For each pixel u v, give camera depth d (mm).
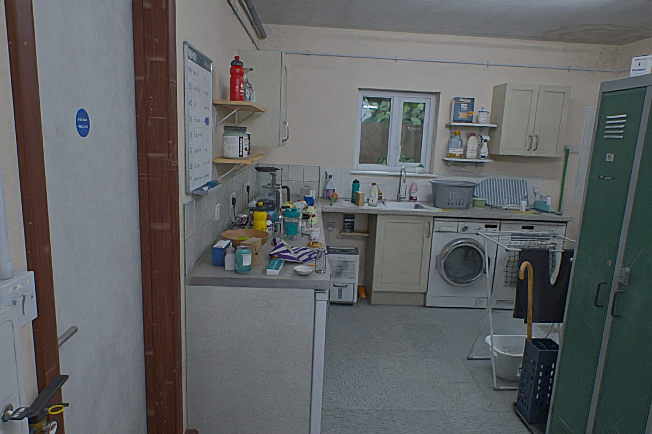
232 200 2887
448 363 3117
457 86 4315
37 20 992
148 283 1685
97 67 1276
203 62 2030
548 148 4165
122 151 1469
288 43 4170
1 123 735
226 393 1997
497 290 4125
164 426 1816
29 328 831
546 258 2593
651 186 1623
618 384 1753
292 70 4219
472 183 4186
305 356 1979
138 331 1673
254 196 4193
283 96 3113
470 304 4142
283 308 1931
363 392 2713
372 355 3178
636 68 1873
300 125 4320
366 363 3062
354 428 2374
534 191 4512
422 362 3113
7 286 712
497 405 2645
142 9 1505
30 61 777
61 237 1122
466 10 3405
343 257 3971
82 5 1181
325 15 3742
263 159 4367
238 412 2018
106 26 1322
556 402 2172
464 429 2410
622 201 1769
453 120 4219
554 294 2637
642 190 1666
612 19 3456
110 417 1454
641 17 3367
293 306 1931
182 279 1860
